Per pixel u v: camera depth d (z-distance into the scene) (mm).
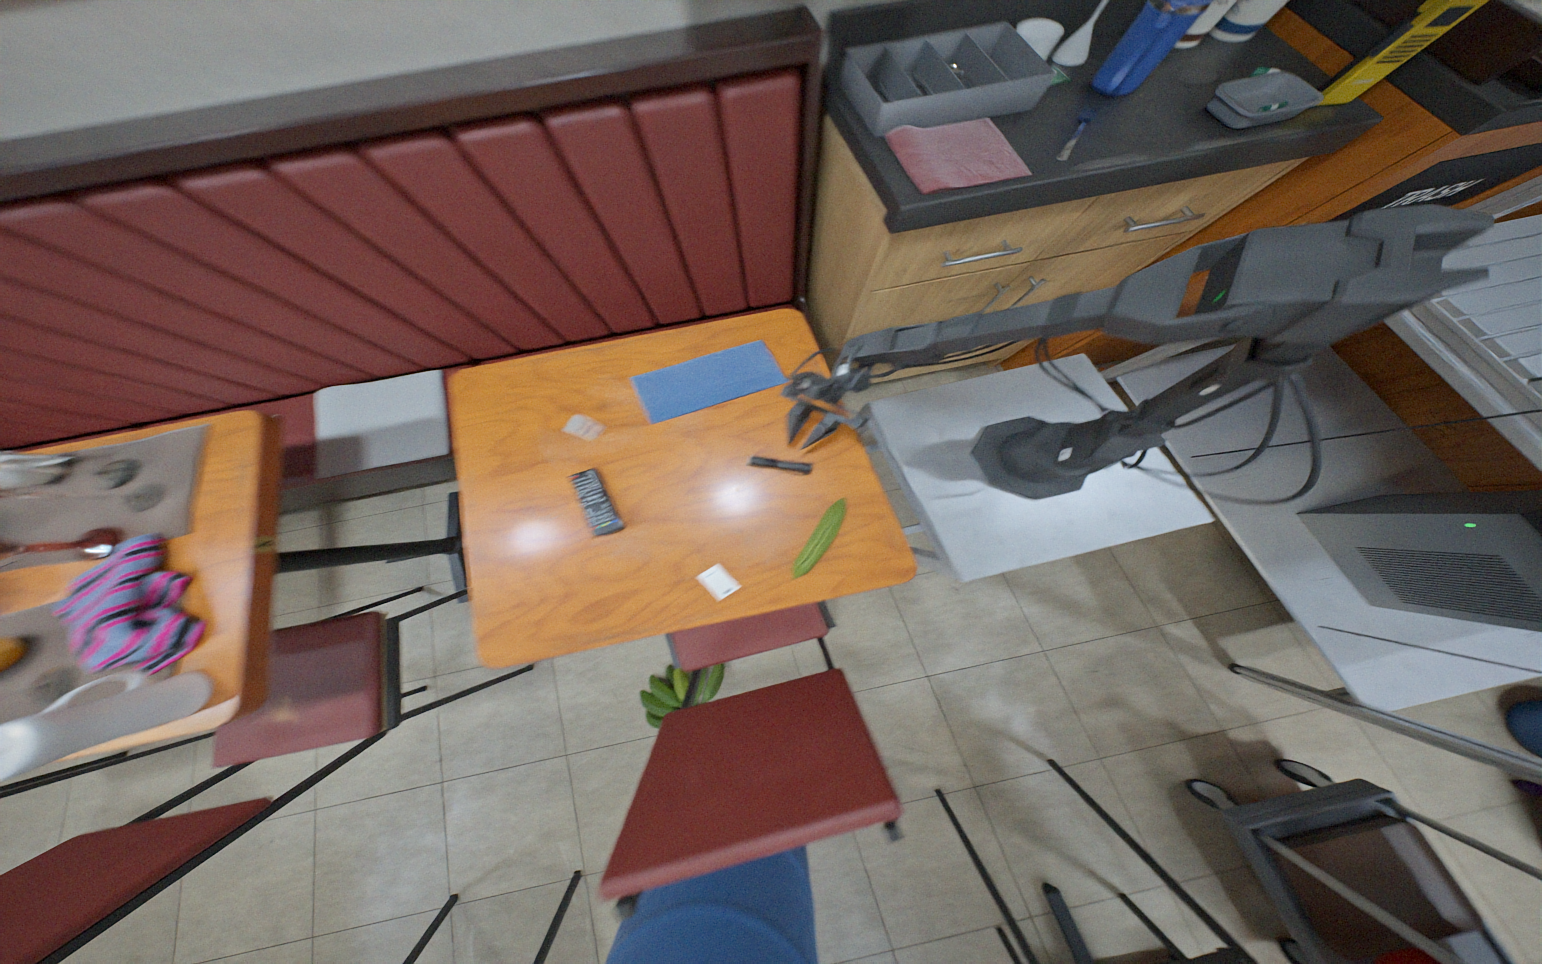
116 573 501
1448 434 1070
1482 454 1030
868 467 543
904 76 506
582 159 554
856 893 961
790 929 625
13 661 490
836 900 958
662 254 754
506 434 579
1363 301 167
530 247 680
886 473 1292
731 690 1109
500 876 996
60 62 403
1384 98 515
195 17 392
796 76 511
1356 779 887
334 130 457
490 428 583
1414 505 854
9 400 792
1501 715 1027
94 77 419
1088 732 1048
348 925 977
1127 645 1109
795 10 474
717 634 747
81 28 384
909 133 507
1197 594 1144
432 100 448
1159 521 529
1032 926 931
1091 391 592
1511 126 476
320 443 889
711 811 392
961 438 576
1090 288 880
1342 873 803
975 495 549
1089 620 1133
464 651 1167
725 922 597
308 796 1066
